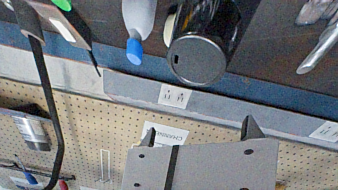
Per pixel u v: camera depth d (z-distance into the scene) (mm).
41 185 609
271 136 332
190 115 308
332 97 249
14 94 330
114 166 460
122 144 392
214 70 145
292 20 142
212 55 125
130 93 274
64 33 202
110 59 254
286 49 176
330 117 272
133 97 279
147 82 257
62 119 361
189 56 132
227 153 81
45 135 406
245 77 246
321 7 101
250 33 166
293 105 266
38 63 228
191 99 267
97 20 194
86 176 519
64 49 252
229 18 101
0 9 212
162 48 221
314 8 102
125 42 225
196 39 110
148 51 235
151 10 135
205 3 96
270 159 73
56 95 318
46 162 493
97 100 314
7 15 222
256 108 263
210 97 260
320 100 255
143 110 316
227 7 97
